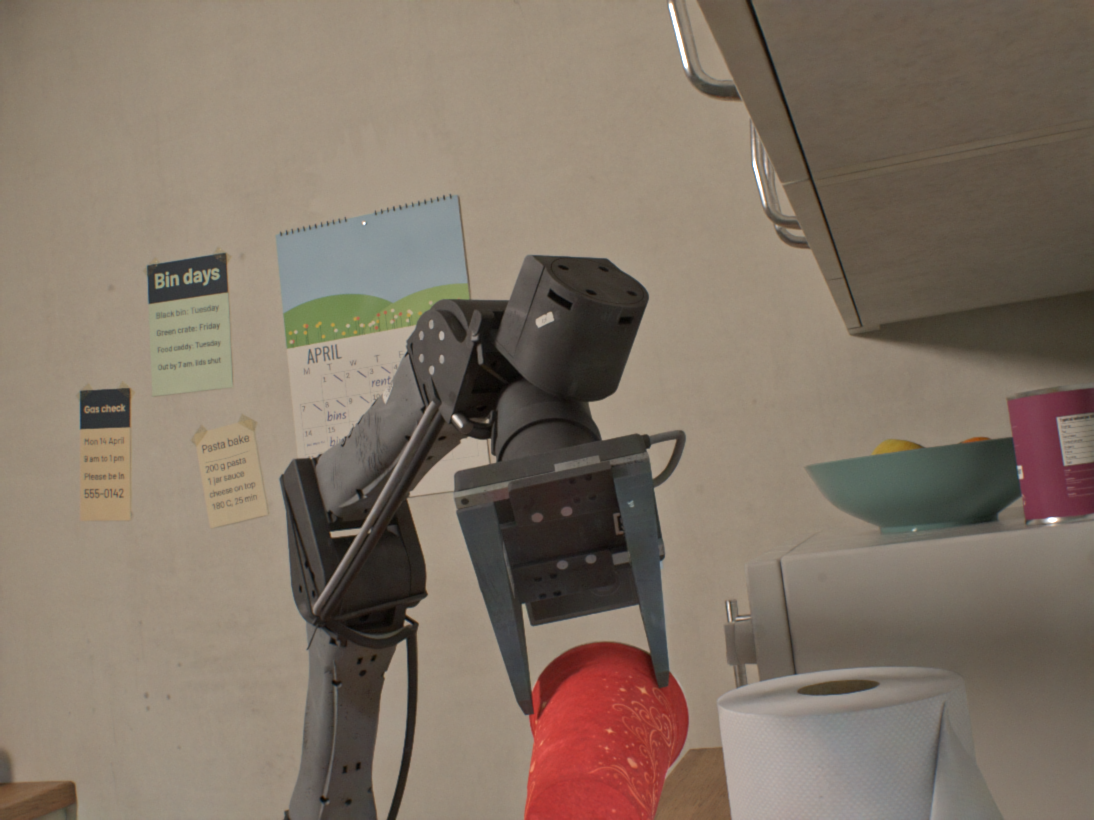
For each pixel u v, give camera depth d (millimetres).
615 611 1532
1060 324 1380
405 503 889
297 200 1713
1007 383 1396
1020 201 811
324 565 827
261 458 1709
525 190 1602
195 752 1719
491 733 1576
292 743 1669
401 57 1673
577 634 1546
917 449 1022
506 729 1570
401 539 875
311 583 840
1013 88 560
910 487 1039
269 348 1715
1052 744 878
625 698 513
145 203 1798
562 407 628
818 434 1463
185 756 1724
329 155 1701
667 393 1526
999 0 449
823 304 1469
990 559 899
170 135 1791
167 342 1770
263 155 1736
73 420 1819
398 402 751
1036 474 922
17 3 1903
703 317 1516
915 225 851
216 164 1761
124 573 1774
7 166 1890
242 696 1699
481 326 651
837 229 833
